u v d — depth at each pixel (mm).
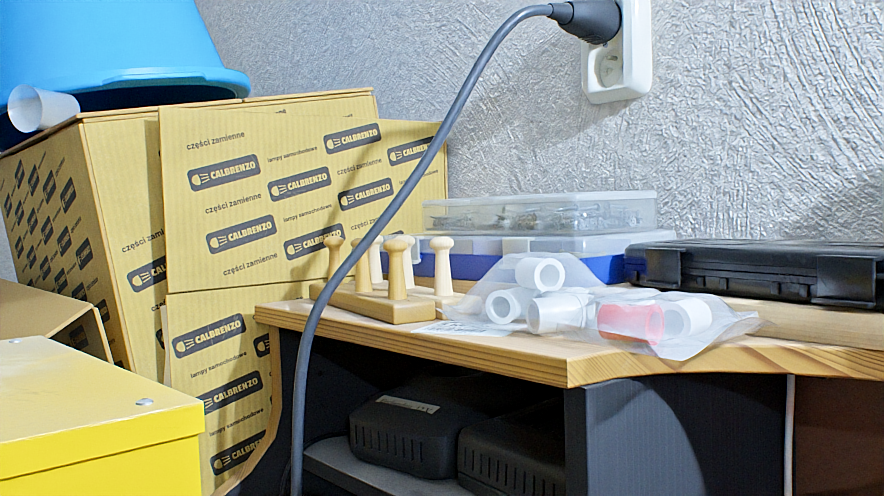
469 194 896
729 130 634
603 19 675
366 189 828
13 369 380
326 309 671
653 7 684
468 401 649
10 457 256
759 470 549
